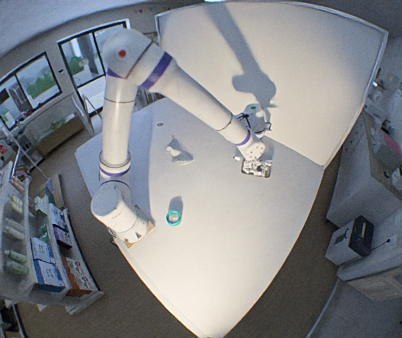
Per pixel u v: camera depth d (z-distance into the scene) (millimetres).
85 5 1126
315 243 1220
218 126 499
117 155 586
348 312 648
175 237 743
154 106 1686
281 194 864
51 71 1914
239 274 605
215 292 559
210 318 479
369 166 834
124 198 597
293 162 1023
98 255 1260
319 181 897
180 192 919
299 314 808
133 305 969
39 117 2105
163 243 723
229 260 654
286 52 696
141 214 755
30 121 1962
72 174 2025
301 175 943
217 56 1055
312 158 1010
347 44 404
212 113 449
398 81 819
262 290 541
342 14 302
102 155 618
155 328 841
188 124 1378
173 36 1171
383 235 632
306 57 630
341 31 380
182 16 948
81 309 829
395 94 935
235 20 744
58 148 2570
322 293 879
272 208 811
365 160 953
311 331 659
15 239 529
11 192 797
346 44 408
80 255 1156
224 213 817
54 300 569
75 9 1086
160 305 988
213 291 562
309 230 1321
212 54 1070
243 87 1097
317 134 878
